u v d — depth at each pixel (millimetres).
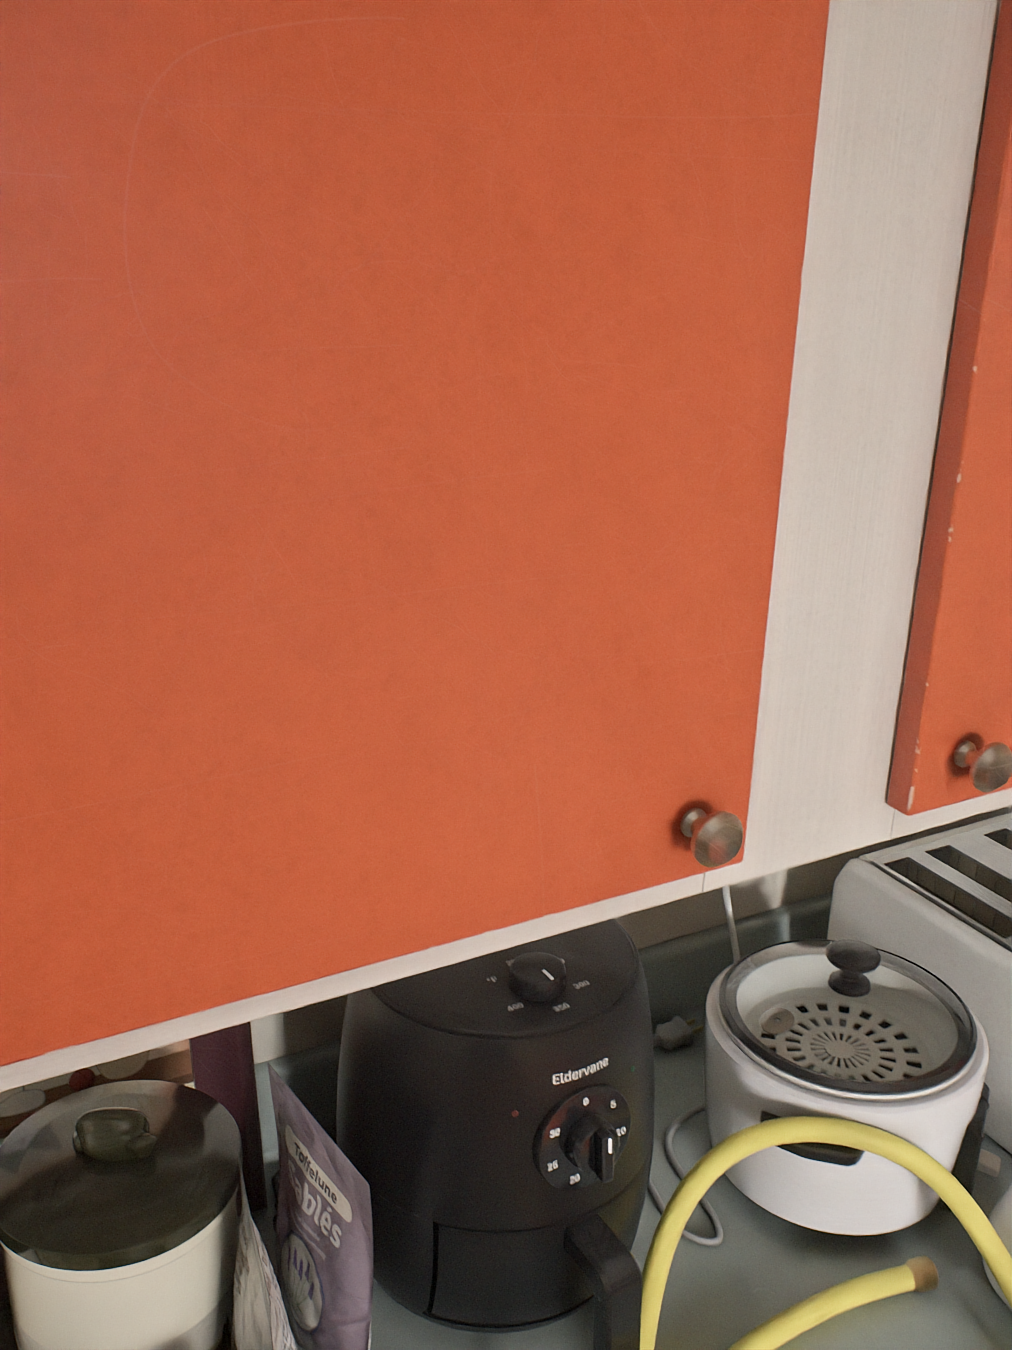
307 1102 1097
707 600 598
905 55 577
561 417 529
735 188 534
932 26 579
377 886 560
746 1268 1000
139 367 442
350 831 544
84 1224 793
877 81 575
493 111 474
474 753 562
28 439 433
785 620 653
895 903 1176
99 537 454
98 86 409
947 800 731
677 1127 1140
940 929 1131
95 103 410
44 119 405
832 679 683
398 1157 878
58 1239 785
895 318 624
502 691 559
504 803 579
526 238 496
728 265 545
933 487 668
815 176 575
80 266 423
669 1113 1163
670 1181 1084
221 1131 875
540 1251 885
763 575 610
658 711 606
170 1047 997
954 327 641
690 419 561
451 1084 848
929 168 604
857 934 1227
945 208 617
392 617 521
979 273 623
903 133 591
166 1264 806
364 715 529
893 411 643
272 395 468
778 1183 1005
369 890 559
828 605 664
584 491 546
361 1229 828
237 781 511
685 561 585
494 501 527
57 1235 787
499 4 462
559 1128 854
